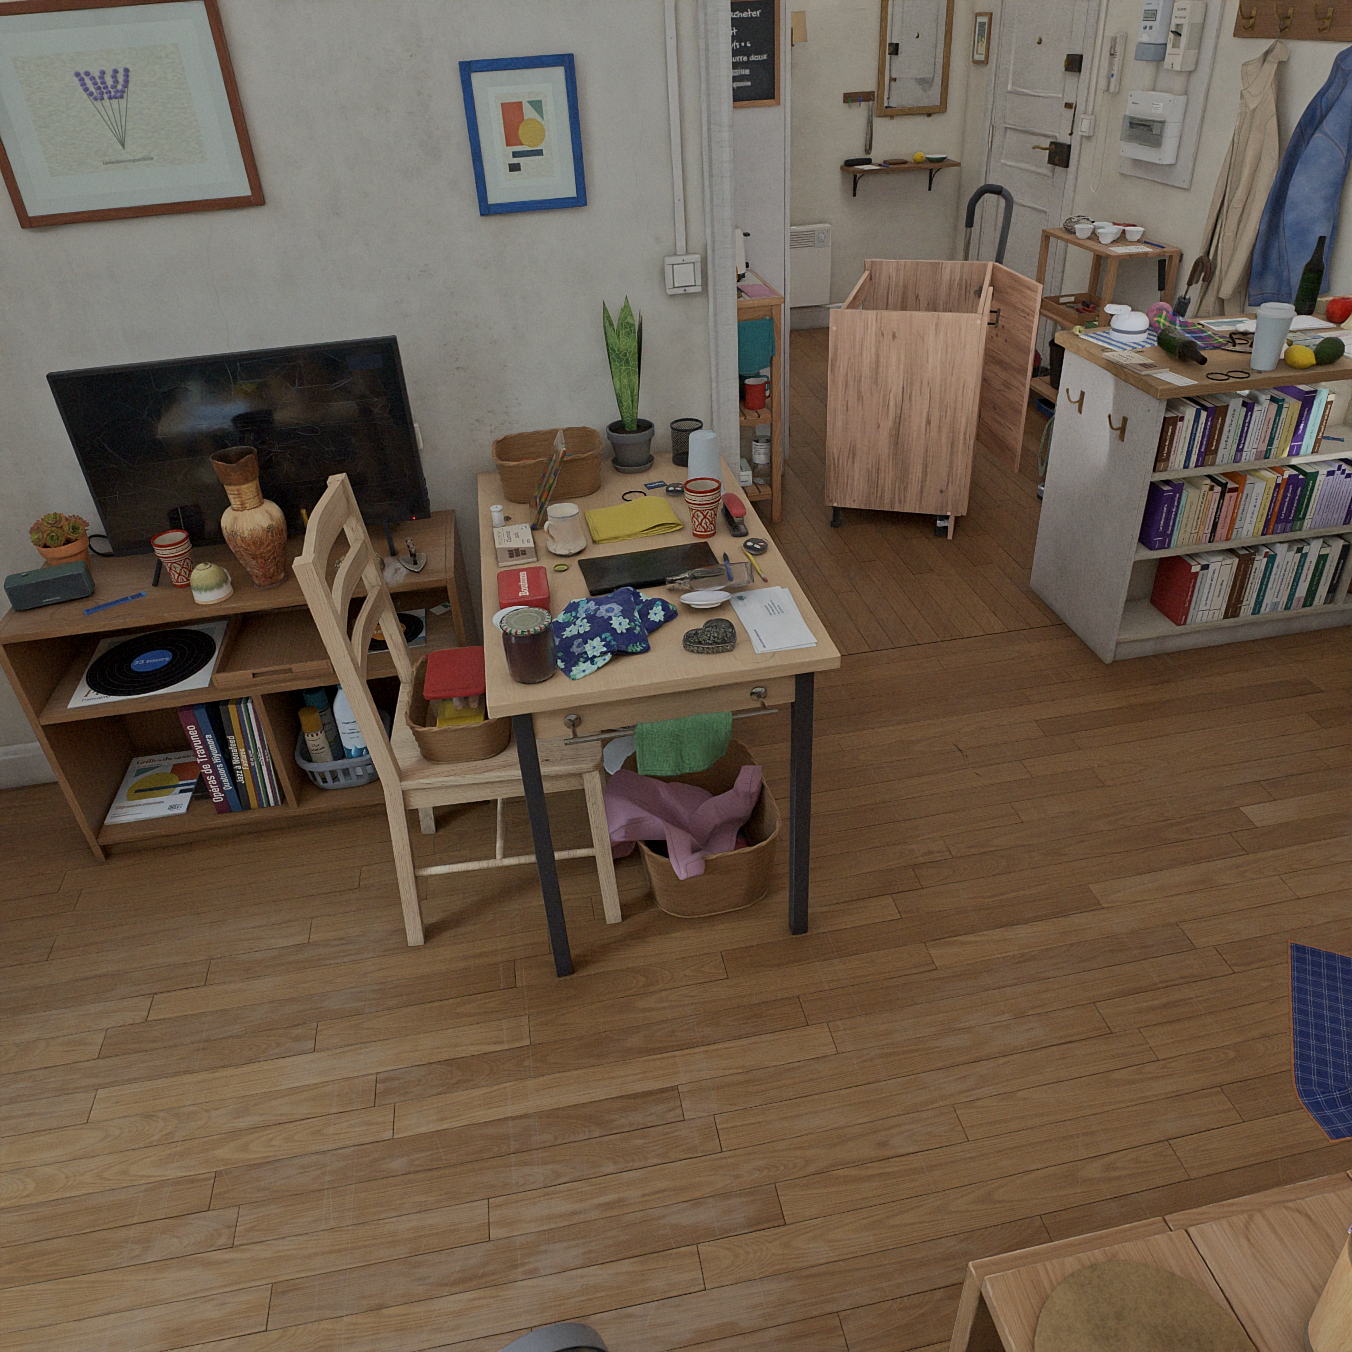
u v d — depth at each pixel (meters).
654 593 2.020
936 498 3.711
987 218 5.681
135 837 2.519
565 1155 1.828
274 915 2.357
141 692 2.358
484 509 2.401
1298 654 3.043
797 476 4.346
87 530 2.373
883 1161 1.789
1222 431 2.703
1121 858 2.376
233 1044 2.061
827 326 6.264
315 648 2.479
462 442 2.540
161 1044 2.068
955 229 6.095
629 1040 2.027
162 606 2.250
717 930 2.256
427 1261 1.680
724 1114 1.882
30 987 2.208
